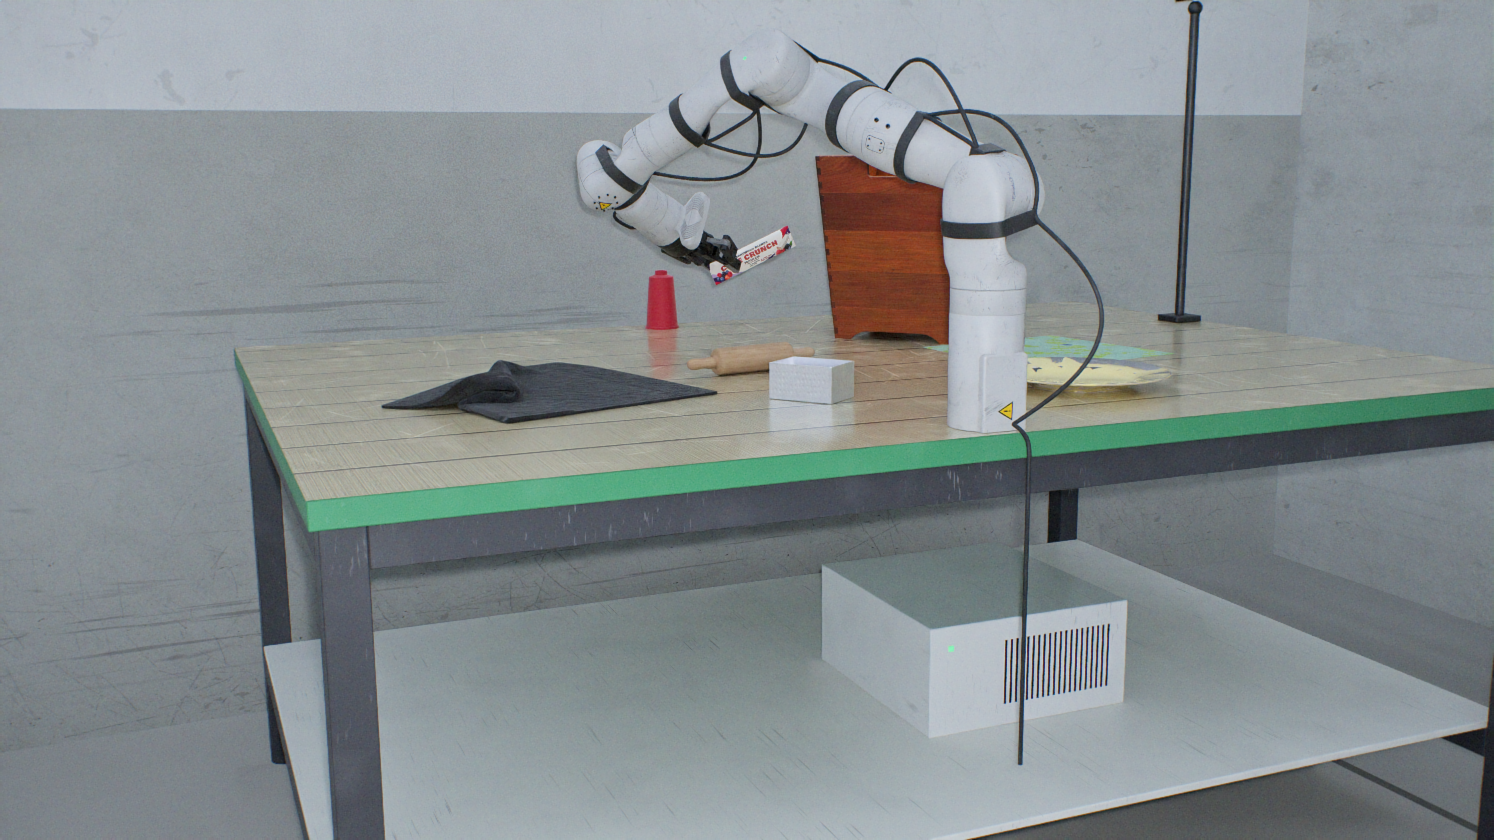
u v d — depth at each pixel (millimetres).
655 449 1635
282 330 2785
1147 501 3749
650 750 2123
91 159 2600
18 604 2676
